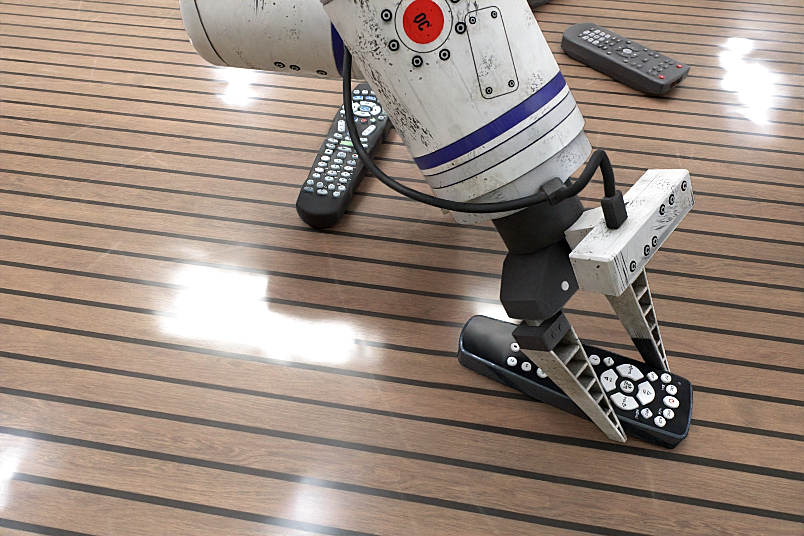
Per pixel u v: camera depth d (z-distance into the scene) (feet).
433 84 0.957
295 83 2.290
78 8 2.695
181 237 1.727
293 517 1.200
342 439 1.313
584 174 0.922
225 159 1.972
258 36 1.357
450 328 1.519
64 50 2.441
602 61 2.316
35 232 1.735
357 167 1.831
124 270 1.639
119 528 1.182
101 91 2.239
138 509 1.207
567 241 1.120
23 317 1.528
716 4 2.788
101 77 2.305
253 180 1.901
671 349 1.482
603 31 2.431
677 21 2.669
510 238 1.154
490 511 1.212
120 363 1.439
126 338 1.488
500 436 1.322
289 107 2.180
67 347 1.468
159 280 1.616
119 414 1.348
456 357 1.460
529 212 1.097
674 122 2.141
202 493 1.230
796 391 1.406
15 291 1.586
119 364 1.437
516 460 1.285
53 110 2.152
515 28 0.950
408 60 0.951
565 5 2.765
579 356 1.201
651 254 0.999
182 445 1.300
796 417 1.360
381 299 1.580
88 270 1.638
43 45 2.467
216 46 1.403
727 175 1.942
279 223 1.770
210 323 1.521
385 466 1.273
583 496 1.234
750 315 1.556
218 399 1.376
